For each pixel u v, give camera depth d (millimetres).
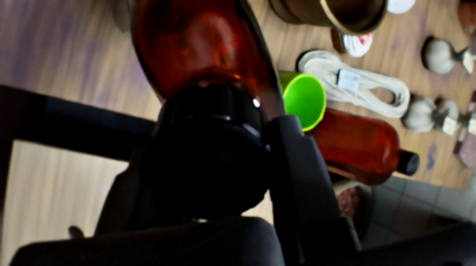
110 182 419
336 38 566
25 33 347
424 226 1146
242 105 83
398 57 683
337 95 574
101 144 1002
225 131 75
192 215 88
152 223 77
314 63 537
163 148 77
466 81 878
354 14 469
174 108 84
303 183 73
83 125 1048
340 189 1123
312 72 543
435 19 739
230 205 86
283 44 529
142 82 433
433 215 1126
